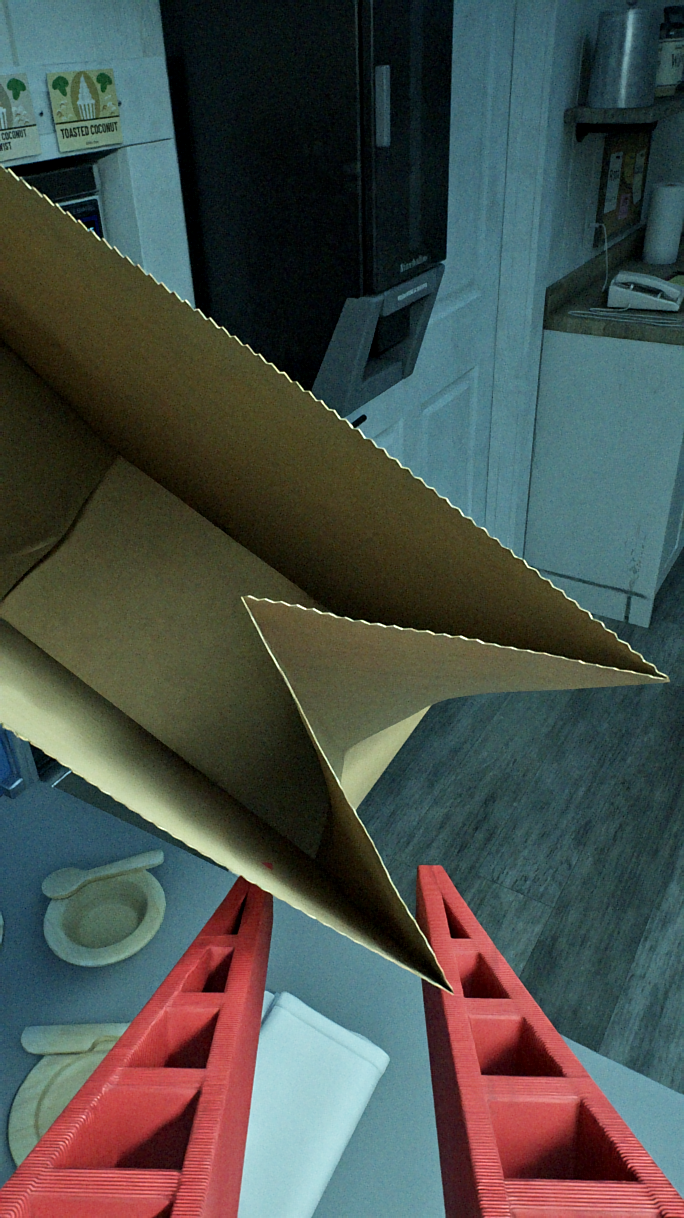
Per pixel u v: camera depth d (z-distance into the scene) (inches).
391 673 6.34
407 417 83.54
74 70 38.85
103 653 17.17
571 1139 3.56
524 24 80.90
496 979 4.35
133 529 17.57
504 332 95.84
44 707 6.14
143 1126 3.60
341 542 7.99
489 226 88.06
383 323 47.48
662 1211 2.97
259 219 45.29
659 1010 67.82
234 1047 3.81
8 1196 3.01
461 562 5.23
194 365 5.59
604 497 104.78
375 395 50.99
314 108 40.95
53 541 15.61
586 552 109.52
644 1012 67.74
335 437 4.72
